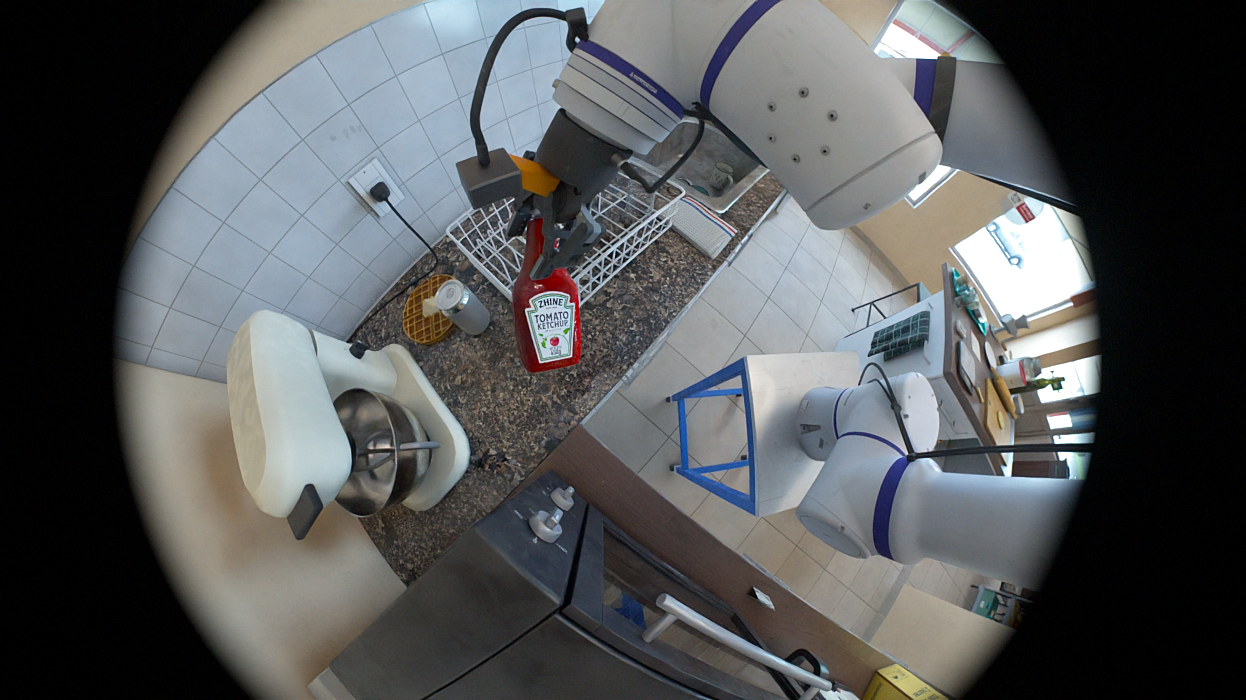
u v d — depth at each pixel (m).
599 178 0.182
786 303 1.559
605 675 0.106
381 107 0.239
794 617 0.319
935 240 1.167
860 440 0.300
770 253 1.683
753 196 0.640
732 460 1.273
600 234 0.212
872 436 0.285
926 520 0.135
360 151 0.268
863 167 0.070
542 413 0.457
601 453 0.439
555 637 0.117
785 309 1.544
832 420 0.423
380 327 0.503
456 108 0.346
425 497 0.370
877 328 1.086
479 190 0.147
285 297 0.294
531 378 0.475
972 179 0.628
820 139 0.077
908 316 0.850
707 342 1.465
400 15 0.138
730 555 0.378
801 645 0.290
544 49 0.346
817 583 1.000
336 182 0.268
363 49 0.145
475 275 0.540
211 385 0.187
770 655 0.116
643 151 0.162
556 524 0.193
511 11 0.234
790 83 0.066
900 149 0.054
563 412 0.458
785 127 0.085
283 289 0.283
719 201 0.618
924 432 0.241
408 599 0.117
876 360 0.968
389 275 0.511
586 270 0.398
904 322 0.798
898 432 0.257
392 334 0.498
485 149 0.135
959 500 0.109
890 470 0.211
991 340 0.539
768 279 1.610
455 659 0.103
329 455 0.173
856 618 0.859
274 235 0.220
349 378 0.322
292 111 0.132
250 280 0.213
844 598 0.933
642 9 0.068
